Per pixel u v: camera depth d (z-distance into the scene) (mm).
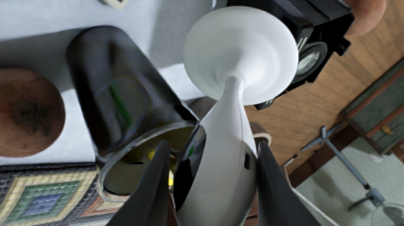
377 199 2860
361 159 3395
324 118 2921
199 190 117
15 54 279
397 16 2110
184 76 416
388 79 2794
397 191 3172
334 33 356
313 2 318
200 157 124
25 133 253
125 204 100
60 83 324
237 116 146
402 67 2743
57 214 465
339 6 330
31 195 402
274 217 103
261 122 2276
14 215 412
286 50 184
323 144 3555
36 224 459
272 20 175
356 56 2256
